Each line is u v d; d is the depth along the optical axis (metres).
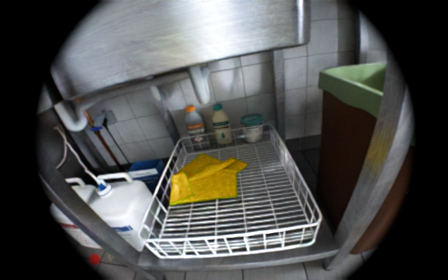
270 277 0.480
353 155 0.390
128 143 0.986
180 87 0.805
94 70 0.244
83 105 0.614
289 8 0.201
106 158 1.051
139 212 0.560
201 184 0.617
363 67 0.457
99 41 0.219
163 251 0.395
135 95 0.823
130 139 0.968
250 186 0.568
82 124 0.598
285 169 0.617
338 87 0.377
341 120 0.417
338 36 0.666
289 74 0.767
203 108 0.862
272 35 0.221
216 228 0.463
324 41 0.681
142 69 0.247
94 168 1.019
